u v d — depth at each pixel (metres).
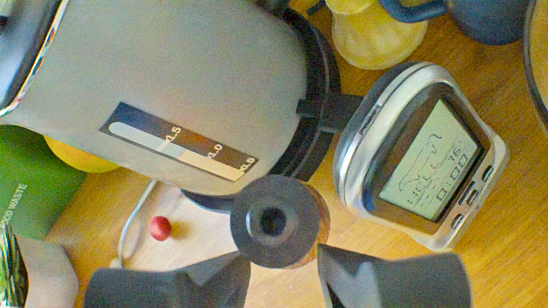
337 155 0.151
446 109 0.162
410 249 0.263
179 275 0.081
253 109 0.260
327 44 0.322
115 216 0.456
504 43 0.241
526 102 0.232
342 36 0.304
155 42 0.202
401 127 0.140
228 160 0.271
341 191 0.152
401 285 0.073
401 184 0.169
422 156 0.168
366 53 0.296
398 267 0.077
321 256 0.137
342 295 0.105
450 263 0.076
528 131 0.229
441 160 0.181
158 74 0.209
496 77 0.248
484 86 0.252
